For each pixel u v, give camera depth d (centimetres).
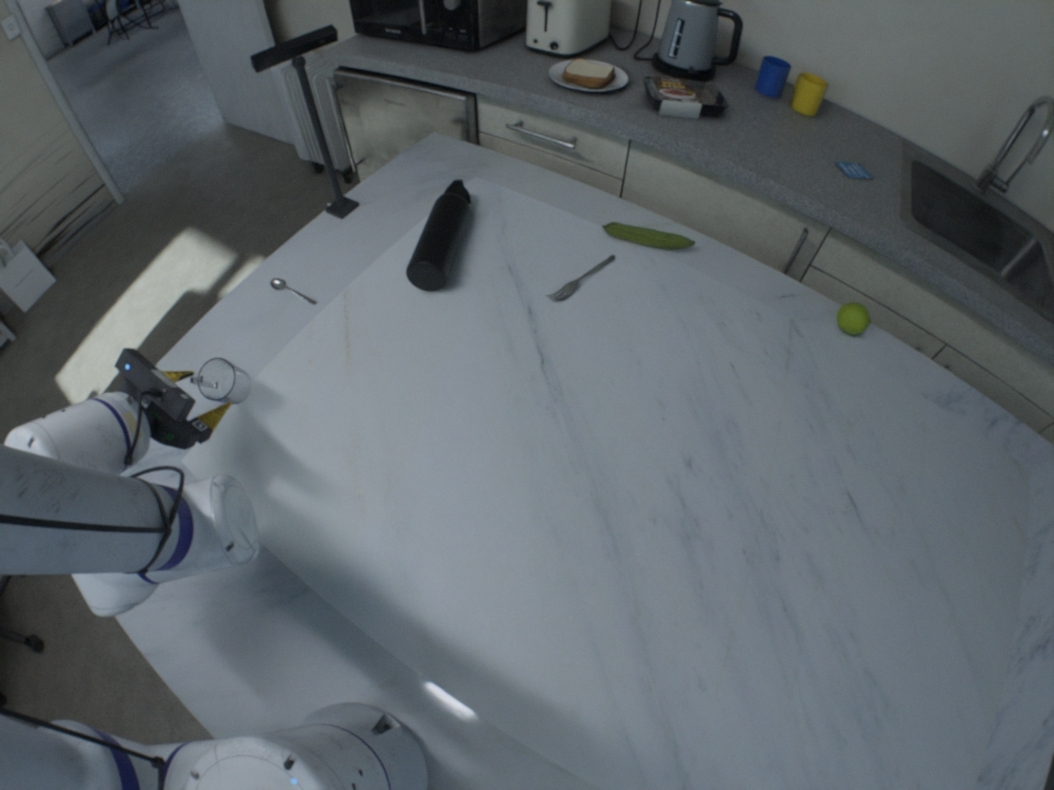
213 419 65.6
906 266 86.2
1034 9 61.7
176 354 86.5
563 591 67.7
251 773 31.5
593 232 103.8
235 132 265.3
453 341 88.5
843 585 67.6
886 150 104.8
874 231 85.6
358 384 83.7
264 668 60.0
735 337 90.7
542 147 122.0
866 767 53.3
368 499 73.6
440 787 53.8
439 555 69.8
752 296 96.4
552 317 91.6
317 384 83.5
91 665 114.7
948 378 88.3
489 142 129.6
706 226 114.5
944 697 57.3
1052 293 83.6
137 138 276.1
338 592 66.3
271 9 190.5
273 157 246.1
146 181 243.4
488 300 93.4
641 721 58.7
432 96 120.5
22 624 116.6
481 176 113.6
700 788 53.8
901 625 63.8
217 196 229.3
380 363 85.9
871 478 76.7
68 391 166.4
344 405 81.6
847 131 107.5
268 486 73.8
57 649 114.9
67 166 189.5
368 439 78.6
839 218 88.4
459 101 117.8
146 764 31.8
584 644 64.1
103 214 224.9
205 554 42.4
